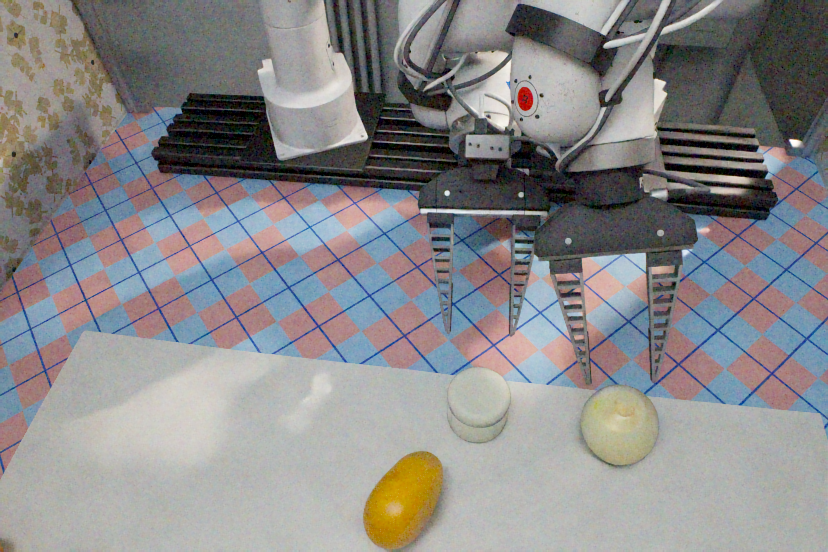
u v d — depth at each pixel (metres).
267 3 0.661
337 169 0.785
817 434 0.575
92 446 0.598
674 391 0.613
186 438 0.601
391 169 0.789
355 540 0.533
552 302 0.691
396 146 0.827
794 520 0.524
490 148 0.526
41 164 0.783
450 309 0.588
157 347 0.672
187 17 1.742
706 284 0.698
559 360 0.642
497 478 0.564
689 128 0.819
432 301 0.699
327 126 0.778
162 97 2.003
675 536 0.522
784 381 0.614
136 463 0.585
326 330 0.679
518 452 0.579
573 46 0.385
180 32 1.787
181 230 0.788
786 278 0.699
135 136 0.922
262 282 0.726
